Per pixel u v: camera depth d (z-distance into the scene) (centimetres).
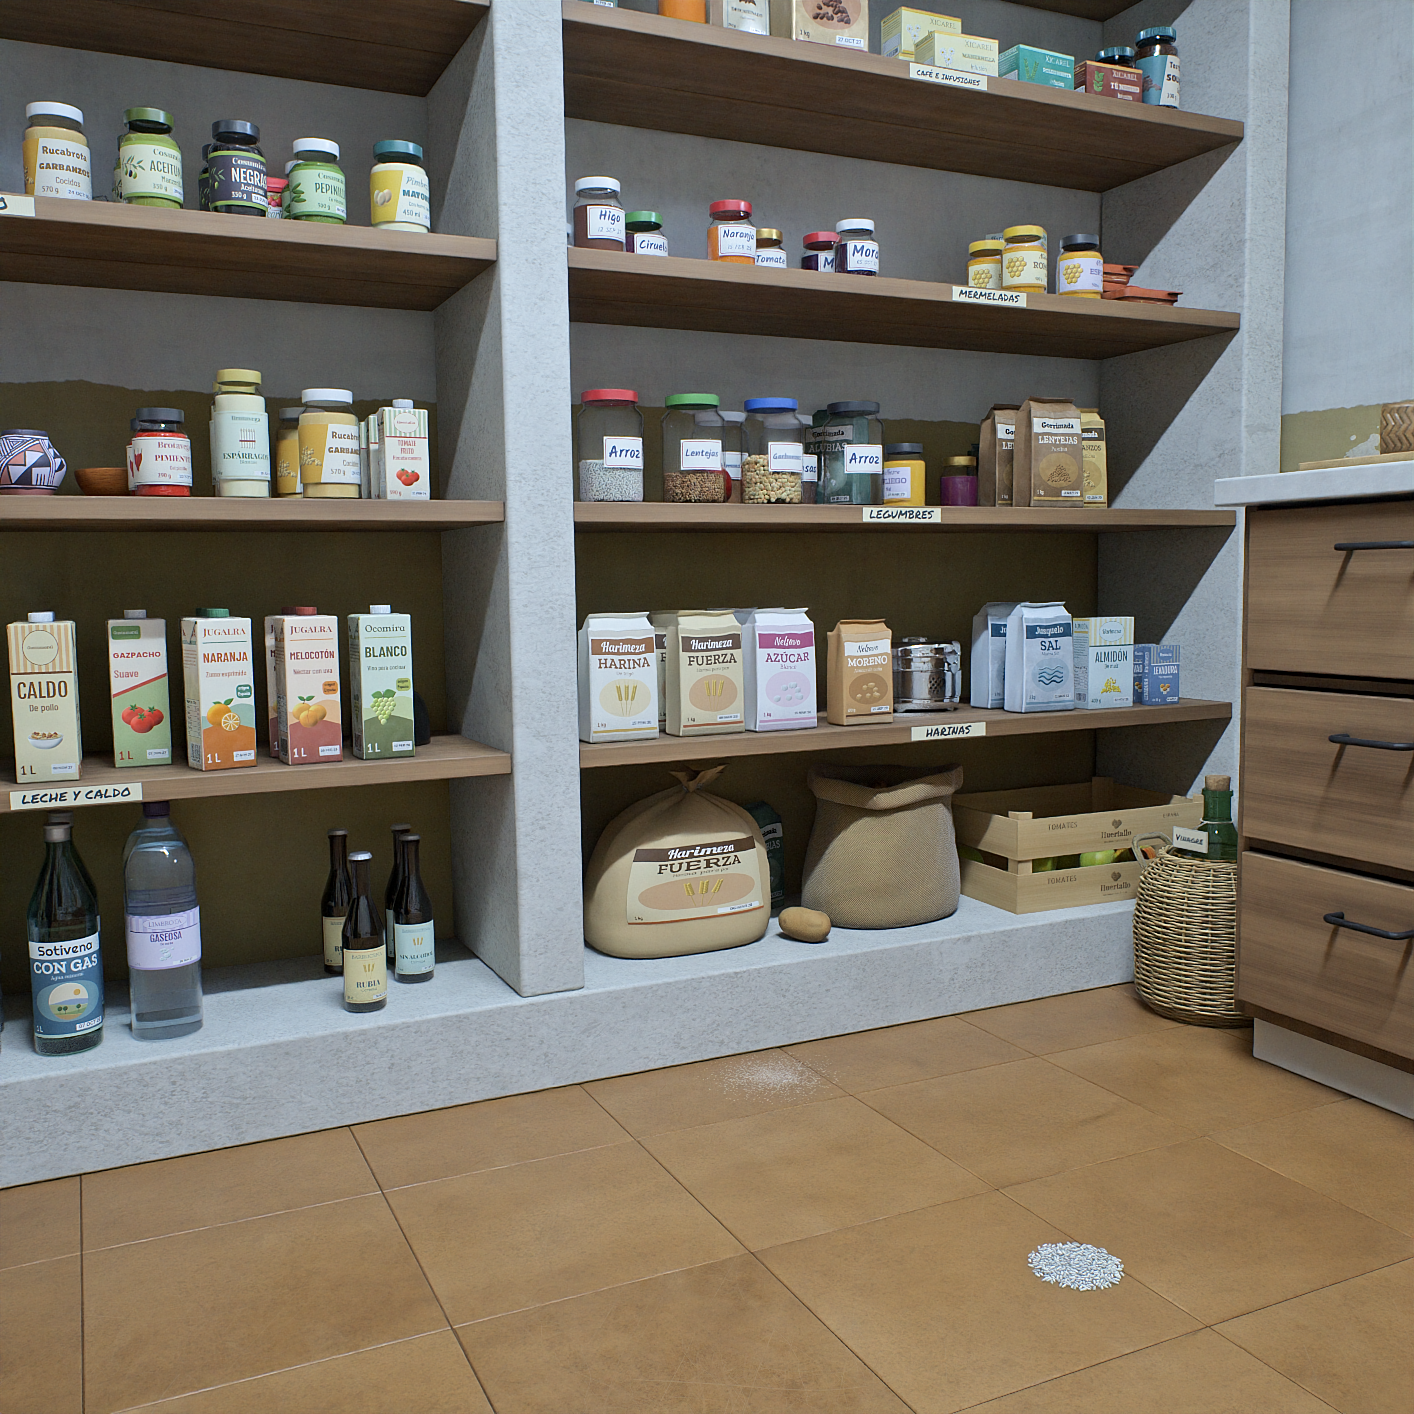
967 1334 131.2
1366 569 175.7
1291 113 254.4
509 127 183.7
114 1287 142.4
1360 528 176.2
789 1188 163.3
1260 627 192.0
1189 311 239.6
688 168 237.7
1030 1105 187.8
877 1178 165.7
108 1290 141.8
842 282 208.9
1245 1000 198.1
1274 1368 124.9
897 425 260.8
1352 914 180.4
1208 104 249.4
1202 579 257.0
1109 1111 185.3
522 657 190.3
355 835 221.6
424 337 220.0
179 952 177.8
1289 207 256.0
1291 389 257.8
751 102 220.5
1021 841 237.3
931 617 267.7
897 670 239.3
